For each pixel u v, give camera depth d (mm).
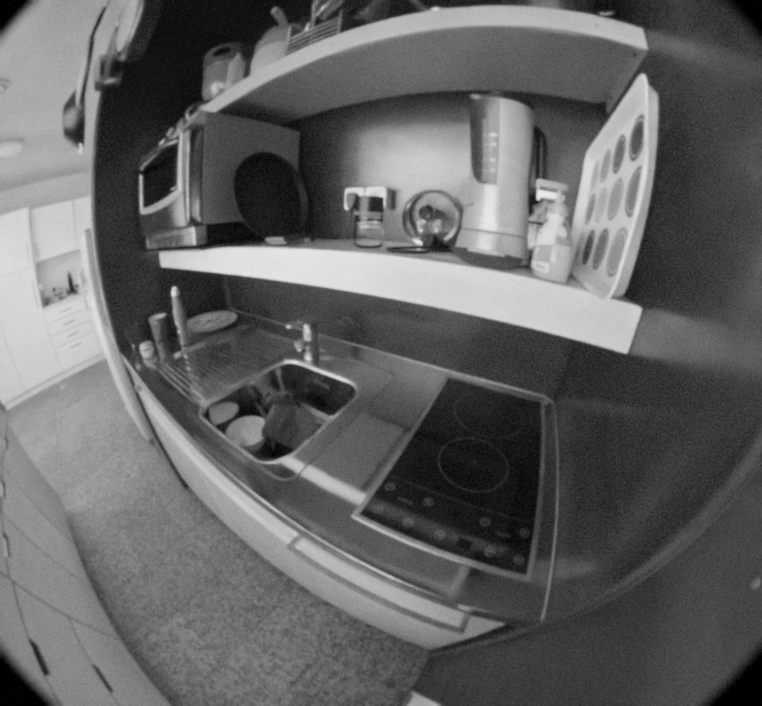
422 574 294
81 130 381
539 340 663
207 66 462
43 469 828
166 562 762
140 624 425
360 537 349
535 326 359
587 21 122
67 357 1818
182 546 871
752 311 69
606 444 292
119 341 801
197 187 519
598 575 162
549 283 329
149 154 480
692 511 86
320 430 575
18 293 1110
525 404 664
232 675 393
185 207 522
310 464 479
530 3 159
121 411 1629
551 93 394
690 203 140
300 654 553
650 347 234
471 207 448
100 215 595
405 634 532
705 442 103
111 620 357
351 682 465
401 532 356
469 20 206
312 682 446
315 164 781
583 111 383
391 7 424
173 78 570
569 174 475
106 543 691
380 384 755
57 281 1789
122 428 1469
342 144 713
